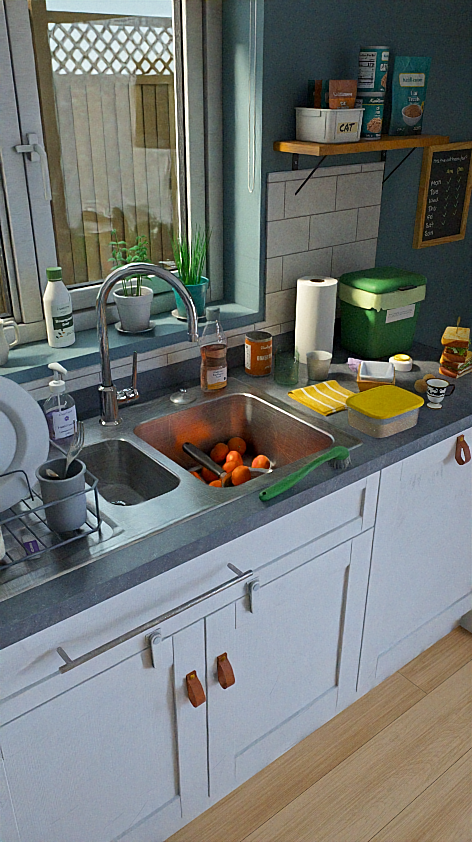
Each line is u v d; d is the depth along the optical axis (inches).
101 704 50.14
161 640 50.96
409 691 82.43
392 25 75.73
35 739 47.24
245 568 55.59
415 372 76.90
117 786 55.22
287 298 79.99
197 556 49.76
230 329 76.64
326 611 65.66
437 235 93.01
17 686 45.02
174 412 67.61
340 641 69.18
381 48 69.70
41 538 49.52
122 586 46.15
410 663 86.36
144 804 58.36
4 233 64.30
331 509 60.20
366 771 72.95
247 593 56.63
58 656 46.34
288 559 58.24
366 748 75.44
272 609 59.97
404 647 78.23
